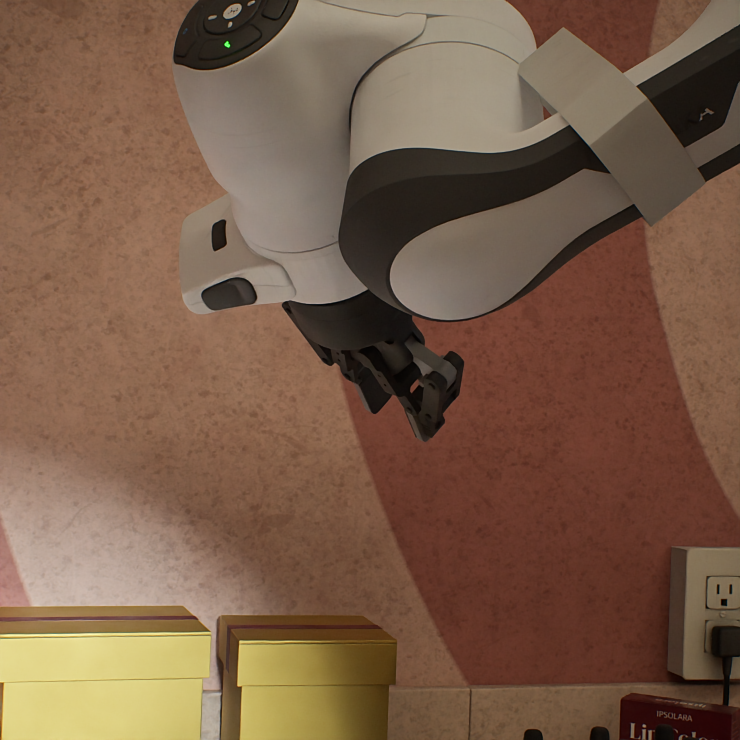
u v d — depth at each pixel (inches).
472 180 23.34
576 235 24.23
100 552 44.34
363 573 46.59
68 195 44.20
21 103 43.85
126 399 44.61
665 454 49.54
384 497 46.81
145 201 44.83
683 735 45.01
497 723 47.03
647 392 49.38
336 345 31.87
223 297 30.36
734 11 22.03
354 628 42.44
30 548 43.78
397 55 25.76
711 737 44.57
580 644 48.61
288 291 29.90
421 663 47.09
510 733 47.15
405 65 25.47
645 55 49.50
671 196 23.62
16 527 43.67
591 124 22.66
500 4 26.68
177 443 45.02
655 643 49.36
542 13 48.49
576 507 48.63
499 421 47.91
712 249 50.11
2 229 43.66
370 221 24.11
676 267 49.73
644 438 49.33
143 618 40.90
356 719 40.52
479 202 23.43
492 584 47.78
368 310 30.95
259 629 41.65
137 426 44.69
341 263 29.19
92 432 44.32
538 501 48.26
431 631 47.19
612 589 48.95
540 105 26.27
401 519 46.96
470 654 47.55
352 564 46.50
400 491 46.96
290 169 26.84
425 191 23.50
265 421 45.78
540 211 23.59
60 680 37.84
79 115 44.31
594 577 48.78
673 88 22.18
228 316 45.50
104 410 44.42
